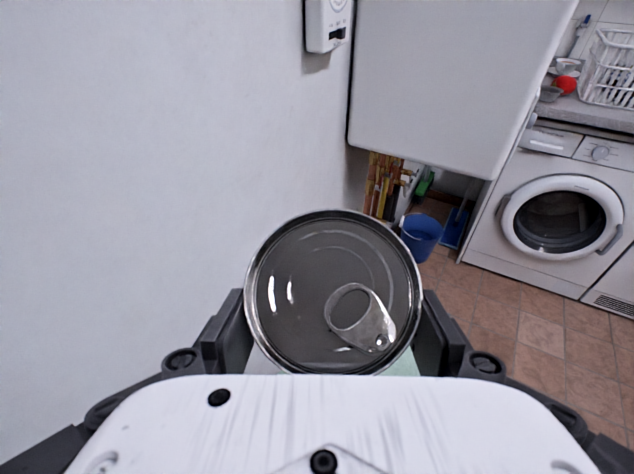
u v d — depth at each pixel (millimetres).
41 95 231
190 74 334
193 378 75
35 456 80
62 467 78
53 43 227
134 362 403
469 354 103
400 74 614
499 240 1670
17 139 228
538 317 1607
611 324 1587
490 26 510
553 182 1347
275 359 127
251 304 138
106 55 259
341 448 58
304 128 580
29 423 308
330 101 634
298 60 493
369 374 125
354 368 129
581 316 1619
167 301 418
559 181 1335
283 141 533
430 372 119
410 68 600
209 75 355
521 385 98
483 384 73
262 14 395
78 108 254
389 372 468
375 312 134
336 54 591
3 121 218
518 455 58
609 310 1622
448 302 1661
